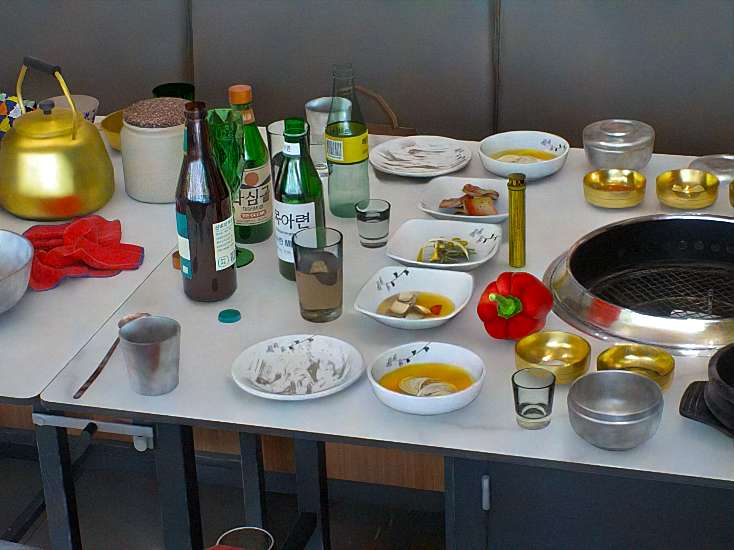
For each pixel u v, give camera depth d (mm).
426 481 3078
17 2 3424
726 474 1861
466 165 2671
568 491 2137
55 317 2258
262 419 2003
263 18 3291
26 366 2141
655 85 3120
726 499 2080
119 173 2696
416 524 3115
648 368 2054
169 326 2083
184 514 2301
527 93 3187
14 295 2221
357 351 2102
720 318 2110
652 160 2660
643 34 3100
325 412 2012
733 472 1864
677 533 2118
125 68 3398
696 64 3089
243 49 3318
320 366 2100
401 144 2723
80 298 2306
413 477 3082
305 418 2002
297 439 2828
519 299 2117
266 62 3314
